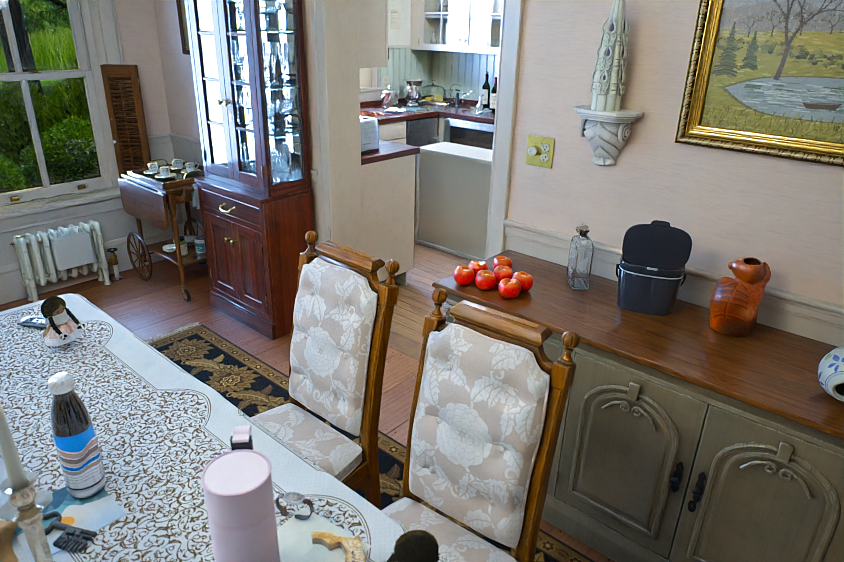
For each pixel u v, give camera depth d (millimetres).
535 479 1342
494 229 2533
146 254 4007
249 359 3115
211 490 867
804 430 1485
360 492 2253
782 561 1622
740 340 1809
